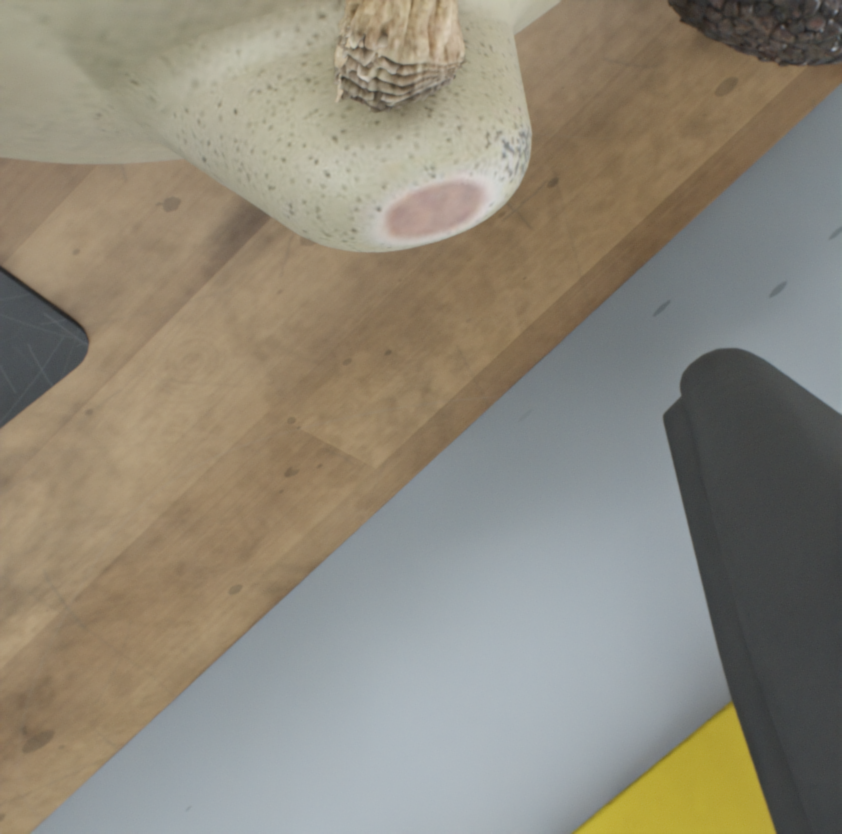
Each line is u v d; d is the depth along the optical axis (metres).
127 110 0.242
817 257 0.568
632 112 0.430
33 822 0.529
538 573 0.591
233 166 0.233
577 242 0.452
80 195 0.385
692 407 0.055
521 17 0.266
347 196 0.225
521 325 0.465
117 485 0.449
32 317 0.399
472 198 0.231
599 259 0.459
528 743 0.571
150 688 0.508
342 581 0.641
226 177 0.236
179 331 0.422
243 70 0.231
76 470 0.440
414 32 0.215
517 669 0.583
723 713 0.508
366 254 0.428
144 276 0.407
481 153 0.229
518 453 0.613
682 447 0.056
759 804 0.492
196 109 0.234
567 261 0.455
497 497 0.612
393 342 0.451
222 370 0.436
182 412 0.440
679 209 0.458
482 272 0.447
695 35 0.421
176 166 0.390
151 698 0.511
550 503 0.598
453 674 0.598
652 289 0.602
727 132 0.446
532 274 0.454
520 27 0.278
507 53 0.241
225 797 0.640
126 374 0.425
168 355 0.426
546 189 0.436
